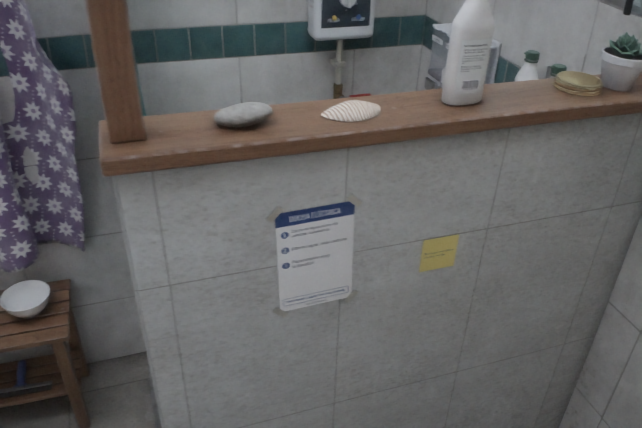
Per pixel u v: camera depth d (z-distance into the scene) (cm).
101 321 228.7
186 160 82.7
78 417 207.8
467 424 149.3
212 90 194.0
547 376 149.8
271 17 187.6
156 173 84.5
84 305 222.4
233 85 195.4
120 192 84.2
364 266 108.0
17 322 190.9
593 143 110.5
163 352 103.0
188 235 91.8
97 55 75.6
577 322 141.1
